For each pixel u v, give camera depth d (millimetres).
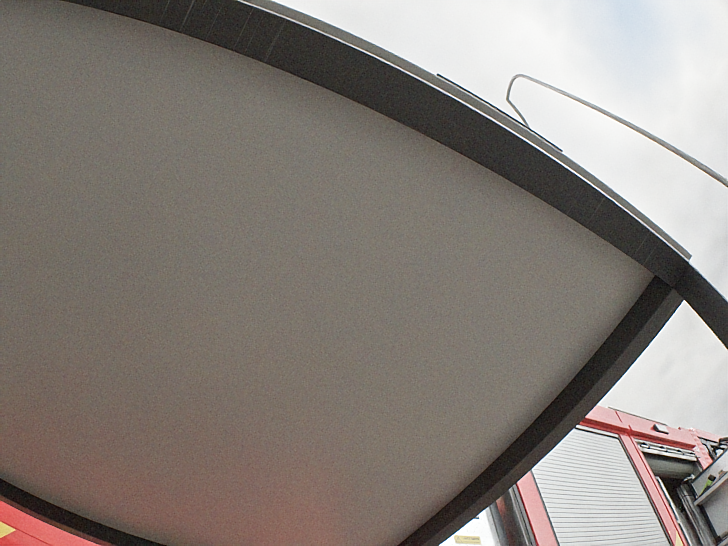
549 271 567
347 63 370
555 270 567
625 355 611
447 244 530
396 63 415
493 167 437
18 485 741
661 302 567
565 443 2771
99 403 610
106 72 375
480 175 488
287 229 498
